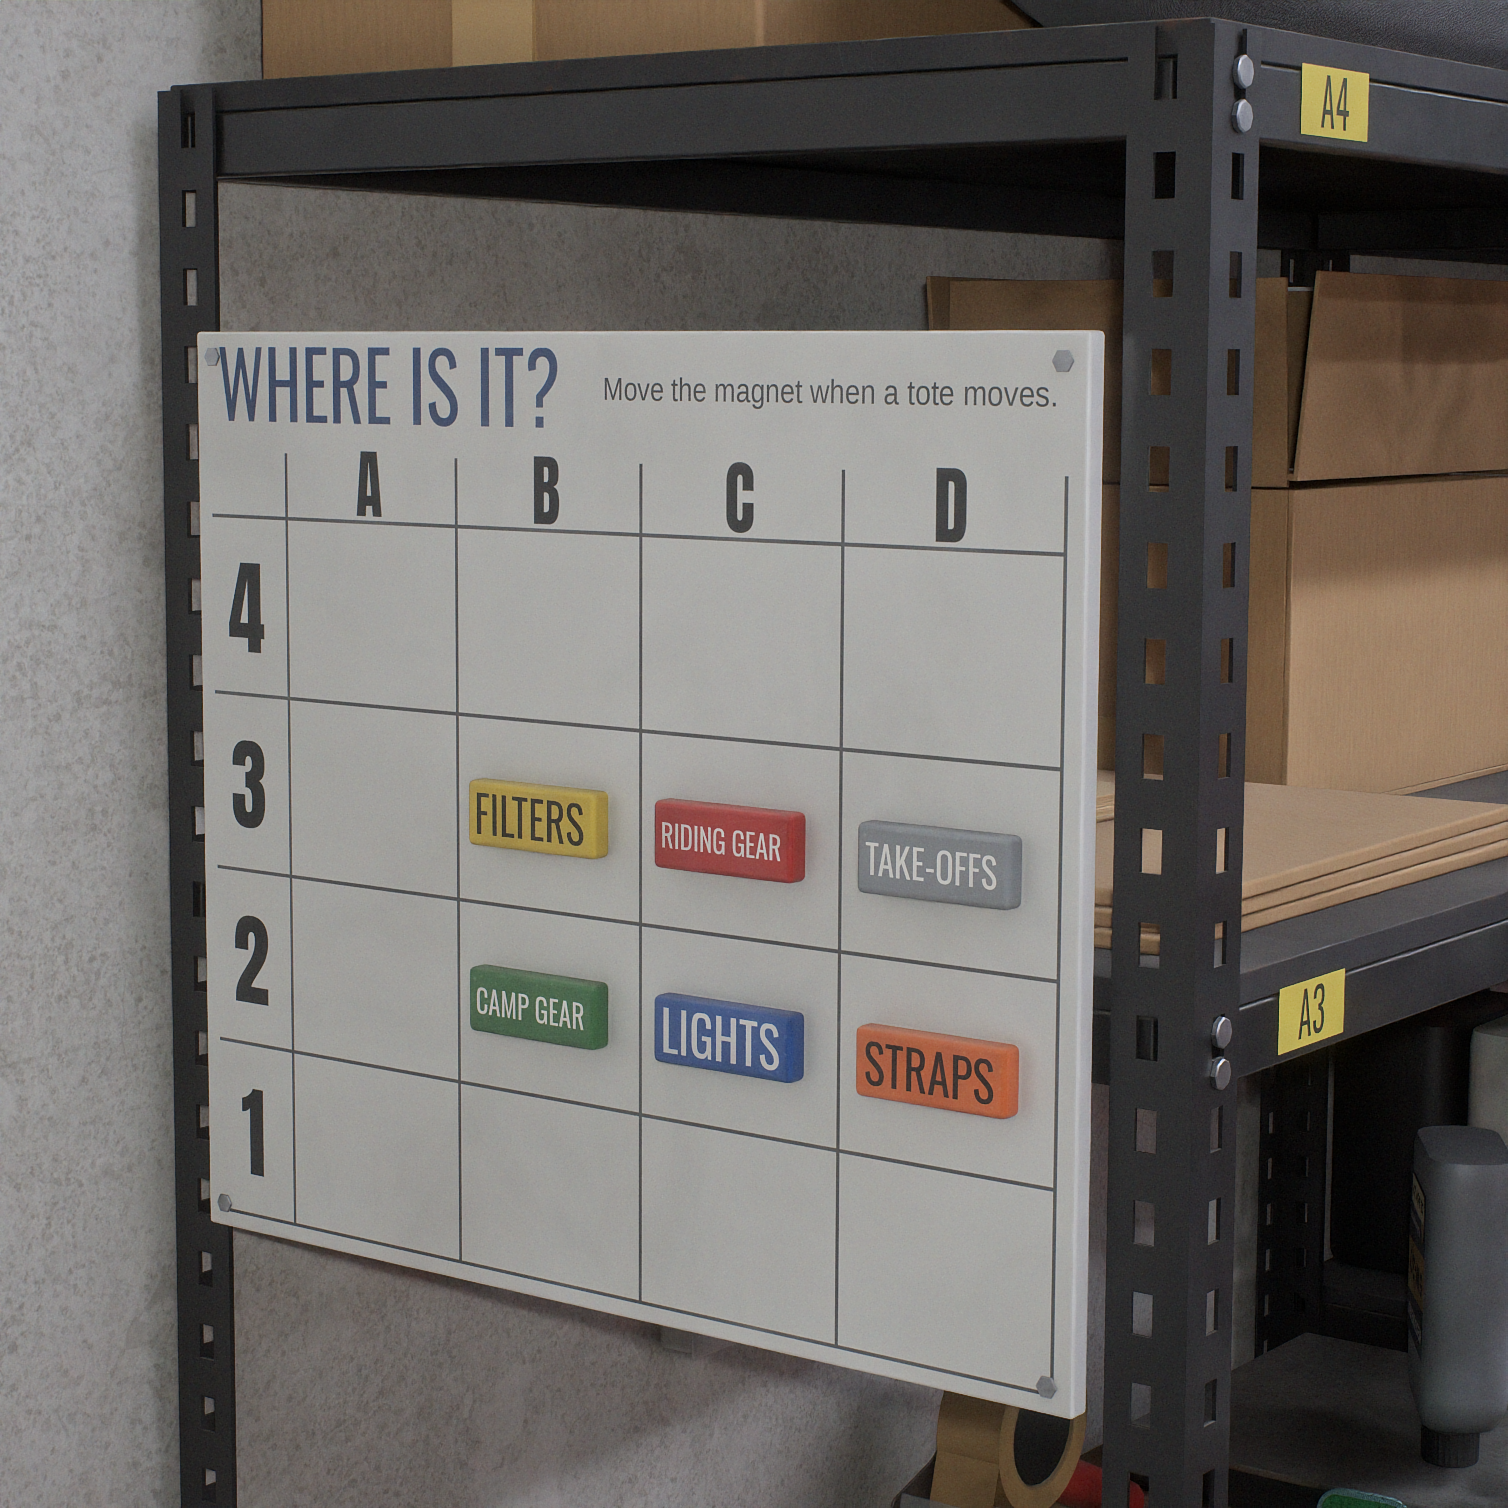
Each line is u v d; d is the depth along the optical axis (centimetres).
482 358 145.3
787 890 137.8
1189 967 128.5
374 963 152.7
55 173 156.7
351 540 151.1
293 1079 156.7
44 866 159.4
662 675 140.8
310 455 152.2
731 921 139.7
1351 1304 263.0
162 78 161.7
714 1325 142.4
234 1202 160.0
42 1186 160.8
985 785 131.3
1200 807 127.7
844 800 135.6
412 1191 152.6
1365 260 269.8
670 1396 203.9
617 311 191.7
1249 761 176.5
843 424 133.8
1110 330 179.2
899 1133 135.5
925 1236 135.1
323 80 152.5
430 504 147.9
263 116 155.0
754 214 195.4
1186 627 127.1
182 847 162.5
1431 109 140.6
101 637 161.2
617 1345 199.2
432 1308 185.1
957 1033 133.2
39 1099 160.2
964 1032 133.0
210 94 156.4
